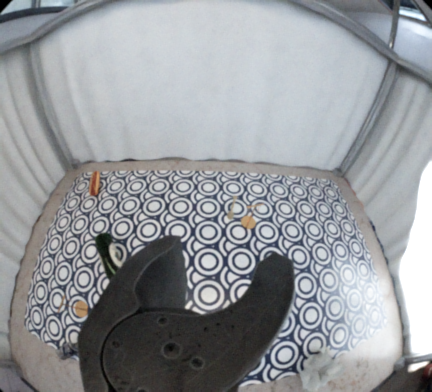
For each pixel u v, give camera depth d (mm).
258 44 379
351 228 560
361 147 614
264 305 63
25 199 383
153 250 105
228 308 63
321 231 544
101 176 638
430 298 178
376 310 334
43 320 237
